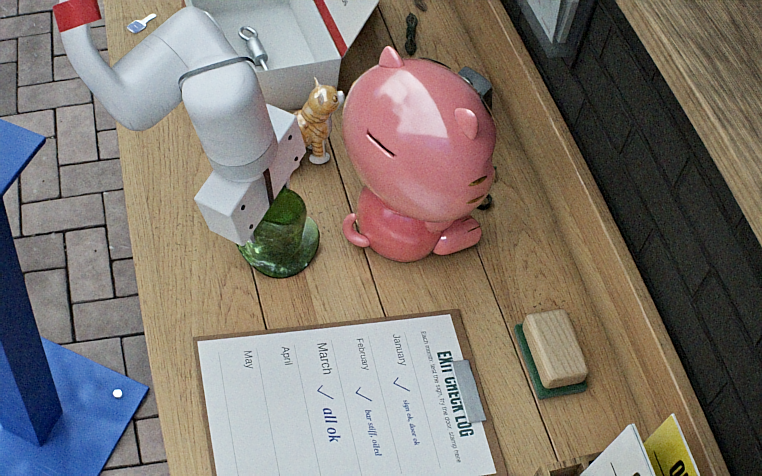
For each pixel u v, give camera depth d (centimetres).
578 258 124.8
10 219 228.7
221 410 106.8
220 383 108.8
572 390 113.3
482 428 109.5
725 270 97.9
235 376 109.6
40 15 274.3
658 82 105.5
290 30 145.9
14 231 226.8
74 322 214.2
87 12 89.8
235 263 119.5
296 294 117.9
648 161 110.3
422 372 113.0
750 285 93.7
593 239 120.0
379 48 146.2
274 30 145.5
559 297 122.4
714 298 100.5
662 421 108.3
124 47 140.2
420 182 106.1
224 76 92.7
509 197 131.4
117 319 216.2
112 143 247.2
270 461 103.9
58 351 207.6
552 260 125.9
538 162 132.6
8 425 191.4
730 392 99.1
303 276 119.6
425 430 108.5
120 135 129.7
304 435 106.3
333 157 131.9
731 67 60.2
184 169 127.4
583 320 120.7
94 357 209.5
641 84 109.2
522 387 113.9
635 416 113.2
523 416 111.6
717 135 56.6
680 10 63.1
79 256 224.9
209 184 104.9
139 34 142.2
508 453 108.4
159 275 117.0
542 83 131.2
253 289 117.6
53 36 269.4
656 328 108.9
